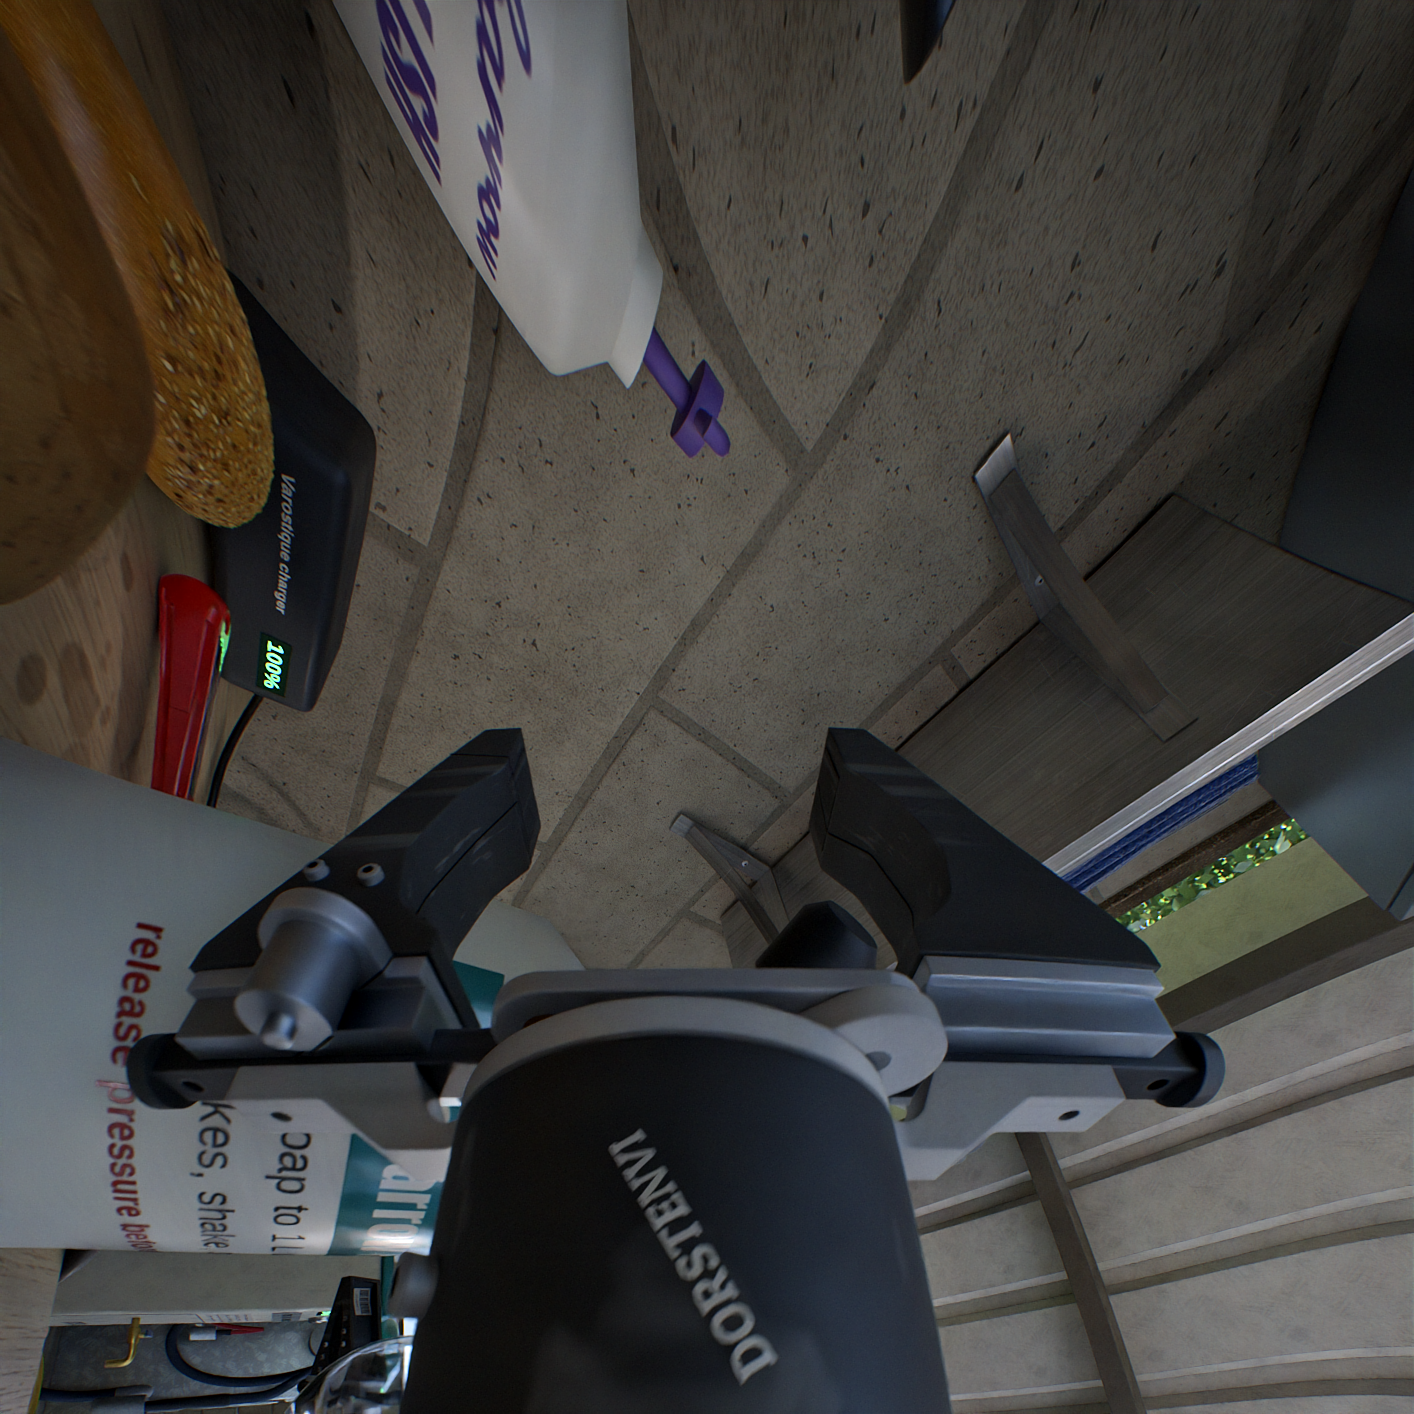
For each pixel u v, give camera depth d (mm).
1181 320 273
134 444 59
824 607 383
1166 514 326
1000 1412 1448
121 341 56
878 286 243
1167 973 1225
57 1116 81
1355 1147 912
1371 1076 919
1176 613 317
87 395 54
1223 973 941
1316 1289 934
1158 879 723
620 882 635
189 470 150
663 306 237
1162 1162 1202
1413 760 363
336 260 220
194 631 186
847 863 115
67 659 139
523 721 440
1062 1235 1291
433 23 151
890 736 501
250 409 151
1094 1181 1326
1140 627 334
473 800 100
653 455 283
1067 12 218
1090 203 243
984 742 434
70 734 146
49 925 76
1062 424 292
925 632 406
